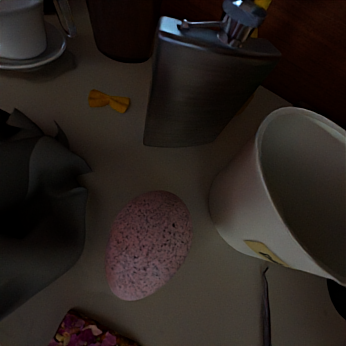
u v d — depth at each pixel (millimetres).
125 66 219
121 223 94
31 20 136
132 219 91
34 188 107
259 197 87
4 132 131
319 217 148
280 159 168
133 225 89
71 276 115
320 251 125
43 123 156
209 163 188
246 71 103
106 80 200
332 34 201
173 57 87
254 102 263
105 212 139
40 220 118
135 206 98
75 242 109
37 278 97
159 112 126
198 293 132
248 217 101
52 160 102
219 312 130
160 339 114
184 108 124
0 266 77
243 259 153
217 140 206
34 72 177
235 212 114
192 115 134
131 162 164
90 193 142
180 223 96
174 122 139
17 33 136
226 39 86
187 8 240
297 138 142
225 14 78
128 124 181
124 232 89
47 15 222
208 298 132
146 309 119
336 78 235
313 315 148
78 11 244
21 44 146
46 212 124
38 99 165
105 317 111
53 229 107
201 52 85
